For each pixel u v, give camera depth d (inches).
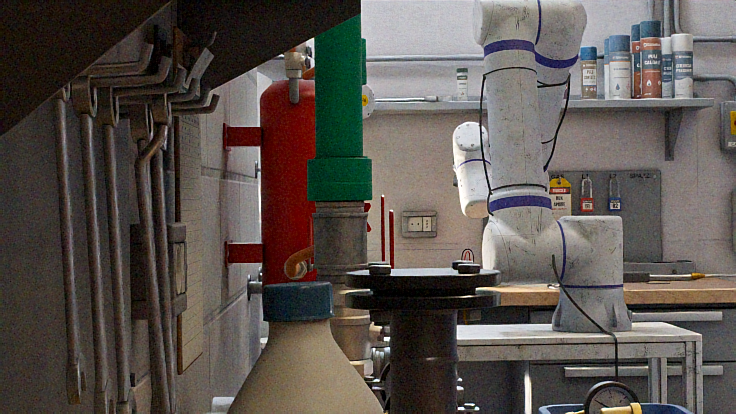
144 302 53.93
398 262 197.45
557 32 160.12
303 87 96.12
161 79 36.83
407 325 55.45
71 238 33.53
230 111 101.79
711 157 197.68
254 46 72.08
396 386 55.98
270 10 72.07
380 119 197.37
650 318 174.07
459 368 197.56
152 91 40.10
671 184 197.63
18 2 24.06
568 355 149.44
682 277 191.78
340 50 81.96
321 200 81.81
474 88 197.43
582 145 197.54
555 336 149.92
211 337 86.46
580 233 154.38
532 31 159.64
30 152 36.49
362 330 82.13
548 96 166.54
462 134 176.33
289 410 32.36
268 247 96.55
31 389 36.26
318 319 33.25
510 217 154.10
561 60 162.73
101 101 39.59
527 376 177.69
